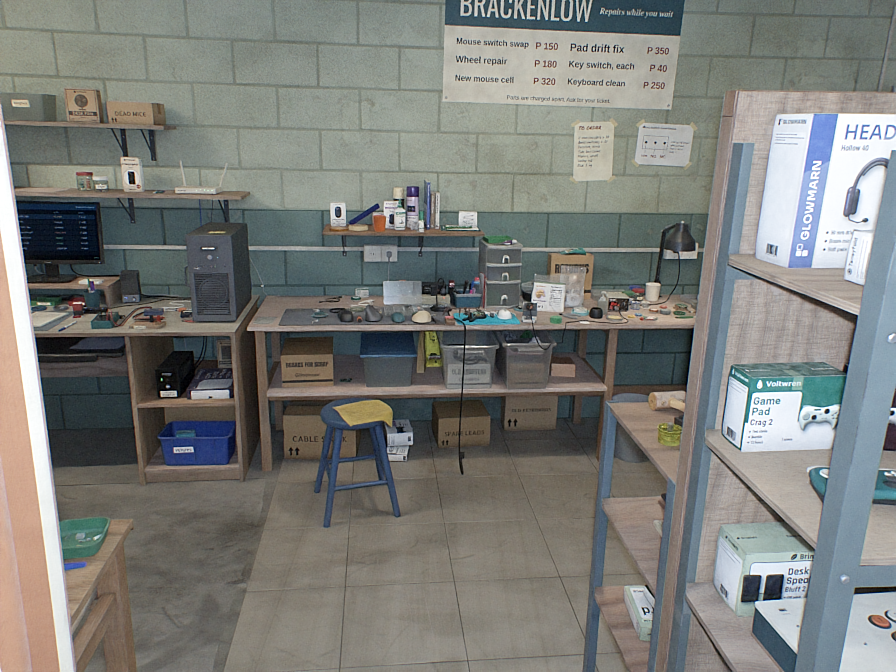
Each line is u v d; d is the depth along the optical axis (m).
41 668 0.891
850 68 3.756
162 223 3.615
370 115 3.570
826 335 1.264
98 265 3.640
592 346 4.044
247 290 3.503
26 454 0.816
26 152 3.460
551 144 3.704
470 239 3.799
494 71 3.566
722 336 1.237
